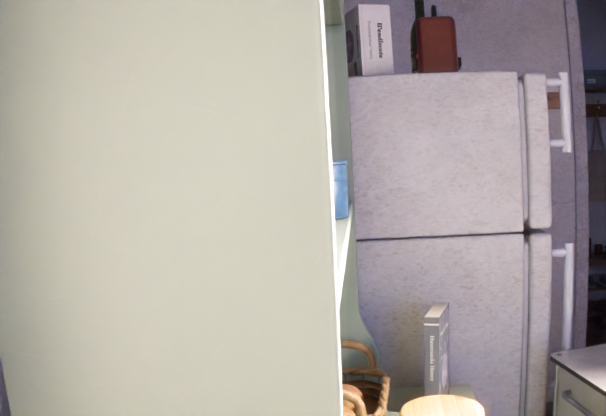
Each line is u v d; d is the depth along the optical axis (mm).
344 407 1008
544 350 1261
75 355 331
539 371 1266
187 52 307
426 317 1051
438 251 1262
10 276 330
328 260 311
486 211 1244
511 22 2665
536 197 1231
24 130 320
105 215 320
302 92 304
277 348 318
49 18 312
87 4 310
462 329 1274
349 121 1151
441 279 1268
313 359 317
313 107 304
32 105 318
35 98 318
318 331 315
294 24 300
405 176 1254
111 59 311
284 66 303
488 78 1216
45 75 316
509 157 1228
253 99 306
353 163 1261
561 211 2730
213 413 326
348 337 1193
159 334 324
